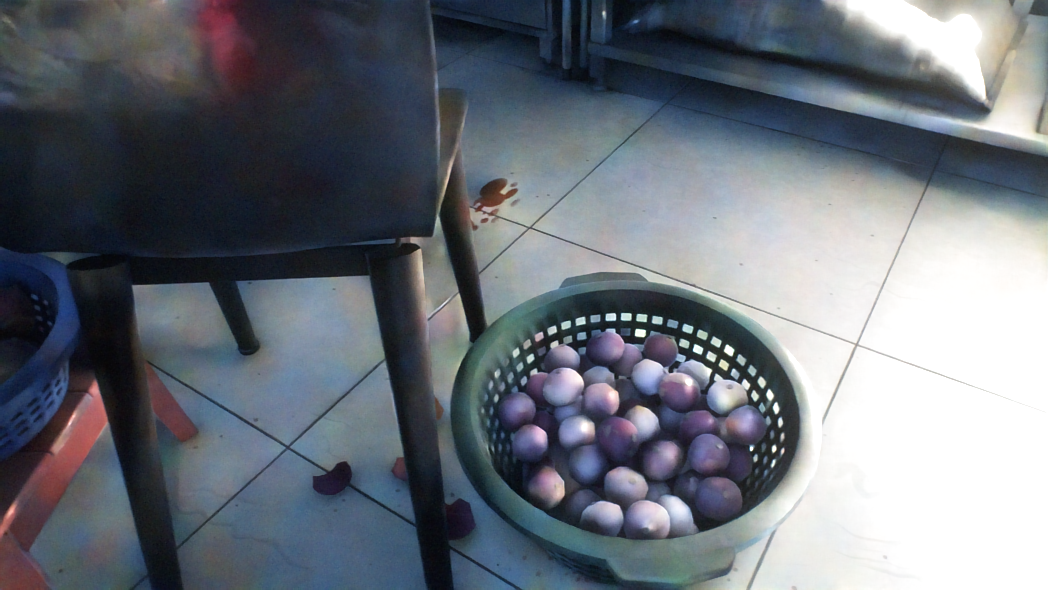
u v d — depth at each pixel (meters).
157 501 0.750
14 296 0.791
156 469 0.743
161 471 0.750
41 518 0.740
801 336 1.136
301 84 0.486
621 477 0.777
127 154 0.507
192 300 1.240
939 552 0.856
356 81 0.495
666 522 0.727
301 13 0.453
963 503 0.905
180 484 0.957
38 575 0.719
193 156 0.511
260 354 1.137
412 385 0.702
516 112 1.735
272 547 0.884
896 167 1.506
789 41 1.538
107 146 0.502
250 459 0.985
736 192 1.450
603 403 0.842
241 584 0.849
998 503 0.904
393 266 0.656
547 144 1.615
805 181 1.474
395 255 0.658
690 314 0.928
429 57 0.498
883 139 1.595
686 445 0.841
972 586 0.824
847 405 1.029
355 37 0.473
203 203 0.546
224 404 1.060
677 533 0.756
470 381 0.826
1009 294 1.198
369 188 0.562
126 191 0.534
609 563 0.657
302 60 0.475
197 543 0.891
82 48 0.446
